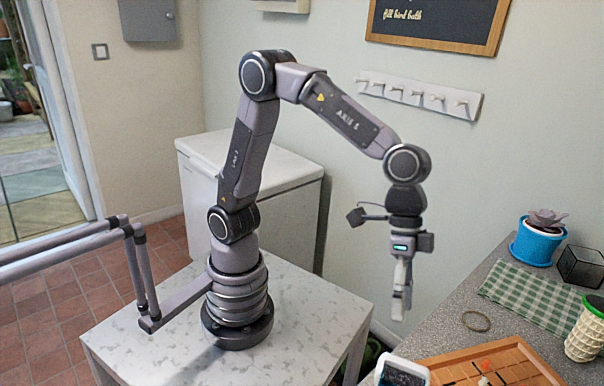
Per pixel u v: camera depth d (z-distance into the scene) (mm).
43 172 3269
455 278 1366
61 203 2798
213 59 2268
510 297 835
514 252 999
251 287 828
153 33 2036
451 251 1346
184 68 2337
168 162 2525
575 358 688
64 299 1910
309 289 1087
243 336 864
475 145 1164
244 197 723
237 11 1934
